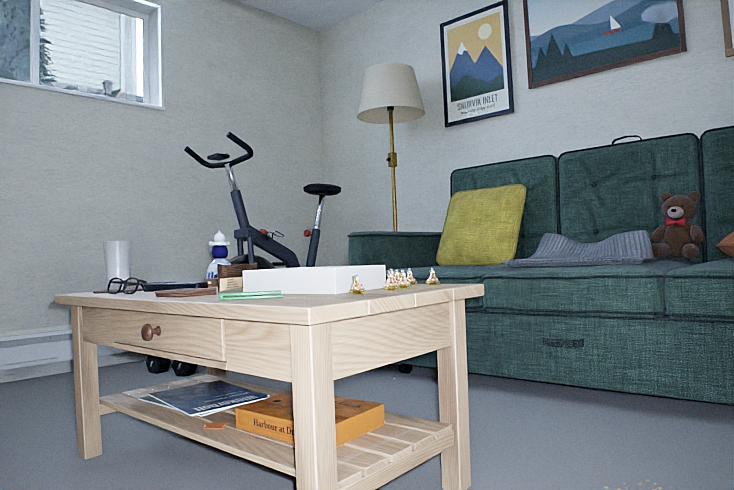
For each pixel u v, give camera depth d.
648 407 1.536
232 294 0.905
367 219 3.417
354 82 3.477
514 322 1.729
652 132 2.268
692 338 1.375
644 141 2.118
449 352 1.057
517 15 2.687
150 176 2.753
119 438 1.451
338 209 3.595
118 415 1.680
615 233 2.168
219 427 1.072
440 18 3.009
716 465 1.095
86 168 2.512
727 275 1.313
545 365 1.658
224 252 1.579
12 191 2.270
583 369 1.576
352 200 3.505
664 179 2.046
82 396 1.297
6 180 2.254
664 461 1.138
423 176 3.111
